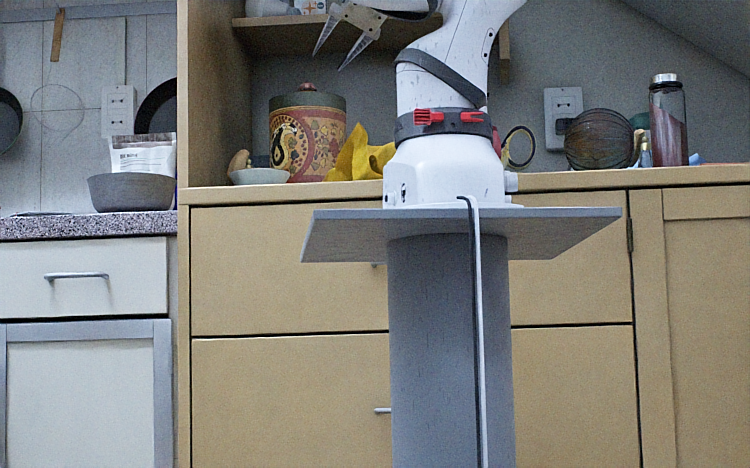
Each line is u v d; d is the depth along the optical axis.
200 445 2.090
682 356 2.045
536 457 2.038
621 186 2.085
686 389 2.037
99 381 2.389
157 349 2.381
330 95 2.362
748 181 2.069
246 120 2.690
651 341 2.048
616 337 2.054
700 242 2.068
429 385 1.522
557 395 2.049
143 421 2.371
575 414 2.042
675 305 2.057
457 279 1.534
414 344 1.538
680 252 2.069
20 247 2.434
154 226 2.407
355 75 2.748
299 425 2.080
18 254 2.432
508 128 2.701
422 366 1.529
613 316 2.059
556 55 2.714
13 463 2.382
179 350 2.113
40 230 2.426
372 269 2.105
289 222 2.129
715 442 2.021
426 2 1.640
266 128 2.749
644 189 2.084
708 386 2.035
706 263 2.062
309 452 2.072
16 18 3.149
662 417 2.029
